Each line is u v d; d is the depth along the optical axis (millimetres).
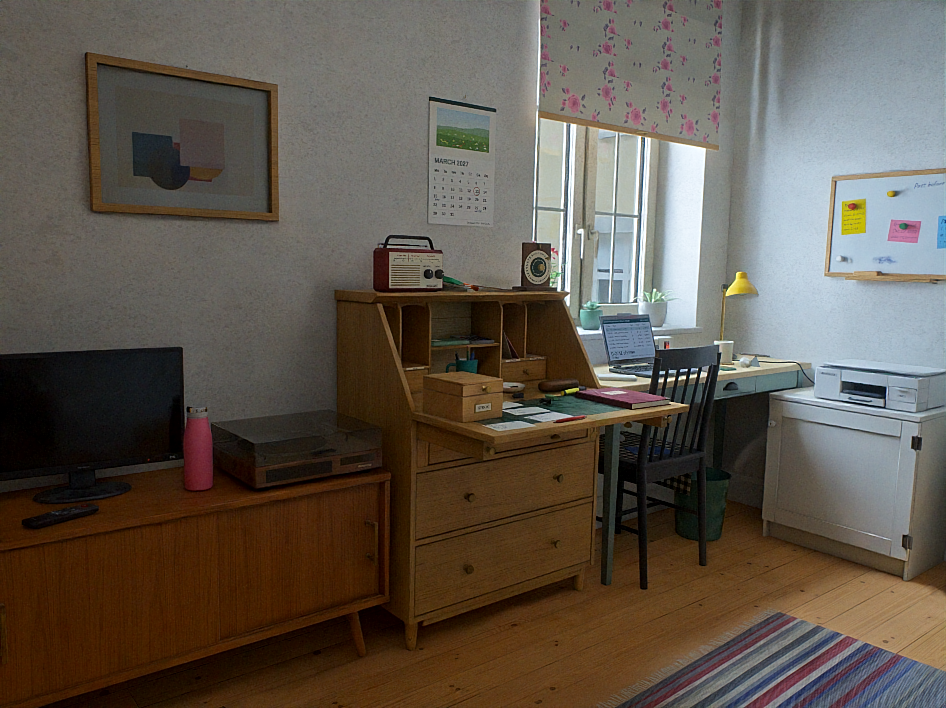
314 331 2492
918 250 3161
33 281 1980
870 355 3349
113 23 2030
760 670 2255
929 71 3103
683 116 3463
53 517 1738
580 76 3040
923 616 2639
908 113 3173
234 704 2030
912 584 2907
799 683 2189
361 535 2220
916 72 3140
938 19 3066
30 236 1965
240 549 1993
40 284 1991
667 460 2866
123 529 1783
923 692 2156
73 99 1992
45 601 1701
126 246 2110
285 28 2322
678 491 3152
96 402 1946
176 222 2186
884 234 3261
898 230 3215
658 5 3304
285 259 2403
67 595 1728
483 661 2277
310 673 2190
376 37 2516
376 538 2194
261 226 2343
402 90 2598
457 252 2816
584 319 3421
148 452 2031
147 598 1840
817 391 3186
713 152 3708
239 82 2224
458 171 2772
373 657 2286
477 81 2788
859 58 3312
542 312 2881
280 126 2346
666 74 3365
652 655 2334
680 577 2925
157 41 2102
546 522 2599
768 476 3335
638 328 3226
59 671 1734
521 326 2804
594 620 2555
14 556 1653
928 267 3135
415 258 2397
